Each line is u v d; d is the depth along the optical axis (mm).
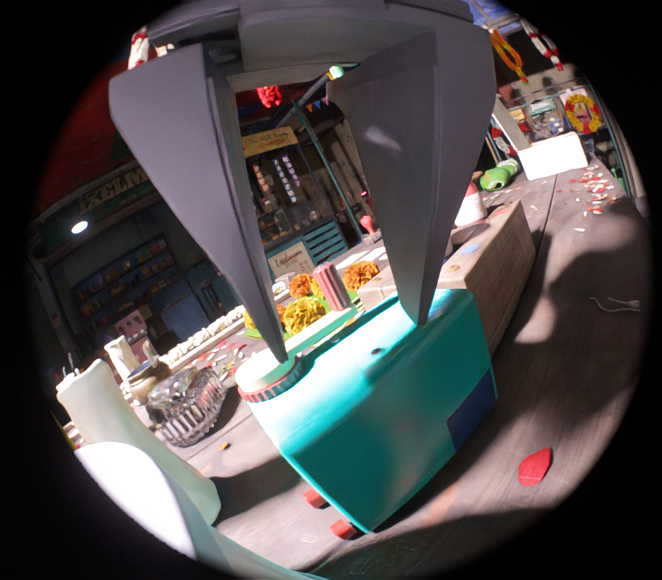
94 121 1447
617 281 132
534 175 605
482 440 107
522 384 124
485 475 87
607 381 82
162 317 4230
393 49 59
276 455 163
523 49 2527
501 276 177
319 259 3536
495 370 148
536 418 98
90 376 96
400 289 89
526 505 60
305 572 70
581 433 72
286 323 334
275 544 88
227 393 292
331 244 3665
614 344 96
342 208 7290
